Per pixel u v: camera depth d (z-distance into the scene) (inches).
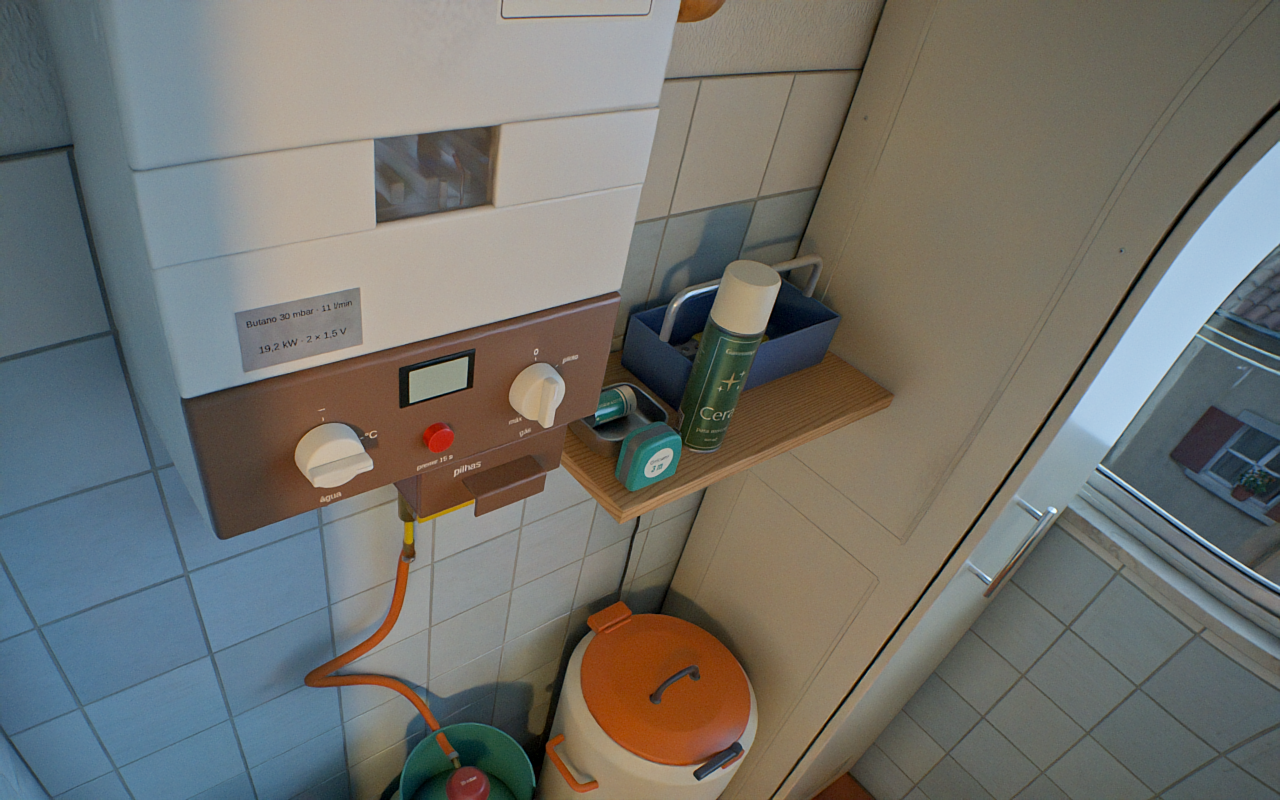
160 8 12.40
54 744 34.48
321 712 45.71
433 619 46.24
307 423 19.85
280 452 19.96
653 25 18.28
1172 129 27.28
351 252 17.64
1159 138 27.62
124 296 20.11
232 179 15.09
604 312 23.70
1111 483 49.33
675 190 34.83
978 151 33.18
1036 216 32.16
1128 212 29.17
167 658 35.30
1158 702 49.28
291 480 20.78
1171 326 35.65
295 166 15.65
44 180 20.34
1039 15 29.30
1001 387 36.08
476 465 25.32
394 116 16.16
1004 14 30.24
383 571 40.38
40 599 29.16
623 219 21.88
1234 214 29.08
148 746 38.52
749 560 54.38
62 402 24.81
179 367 17.03
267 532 33.85
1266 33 25.42
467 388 22.27
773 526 51.36
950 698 63.69
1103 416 38.85
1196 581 46.31
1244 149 26.22
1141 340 33.56
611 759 49.28
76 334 23.68
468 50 16.13
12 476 25.35
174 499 29.92
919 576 43.44
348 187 16.60
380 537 38.45
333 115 15.41
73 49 15.40
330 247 17.26
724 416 33.17
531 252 20.70
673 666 52.97
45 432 25.10
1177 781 49.82
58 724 33.86
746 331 30.17
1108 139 28.87
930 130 34.60
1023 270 33.45
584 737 50.37
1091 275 31.14
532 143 18.55
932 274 37.03
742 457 34.69
